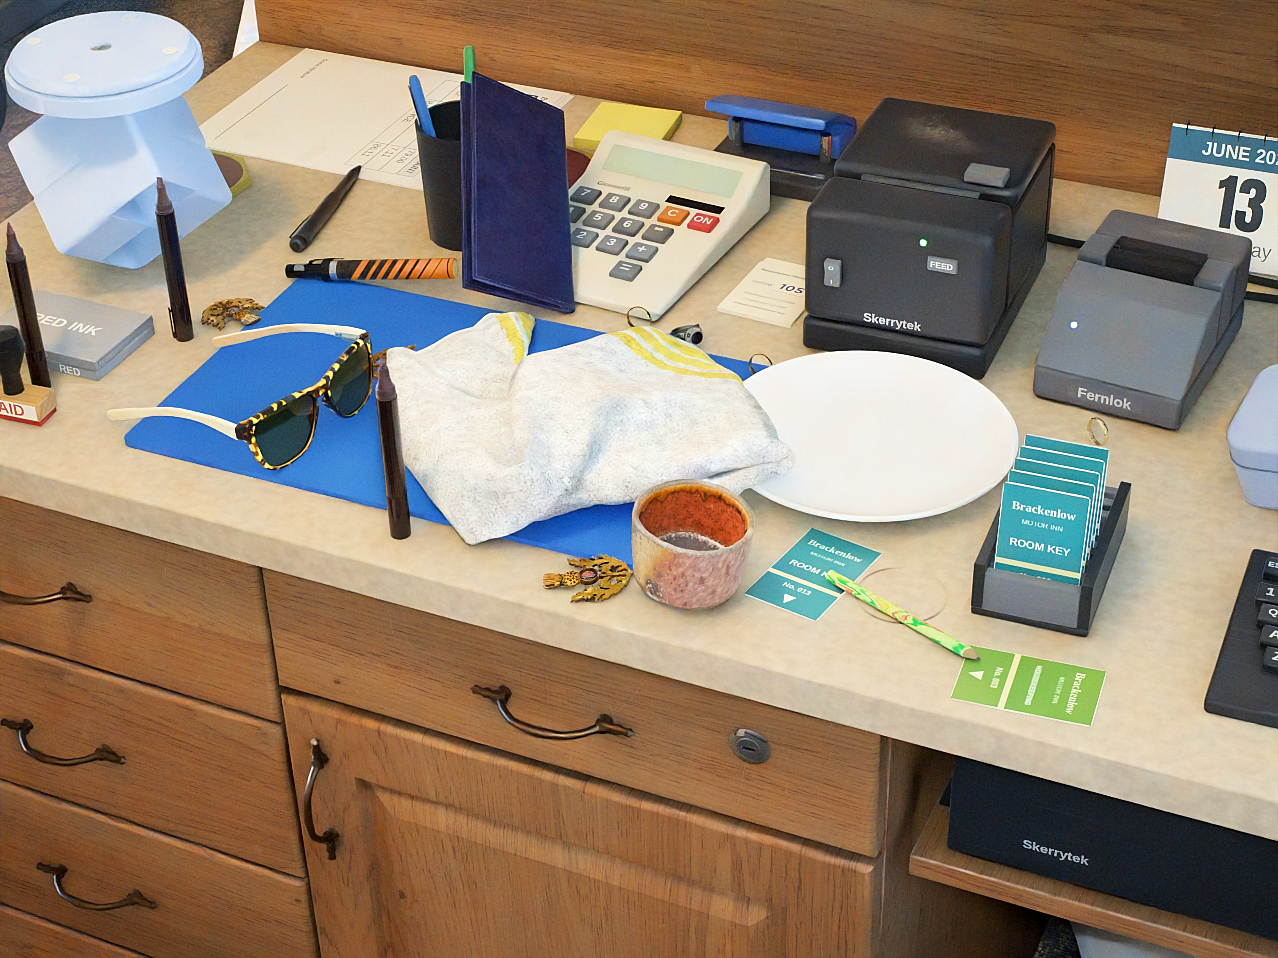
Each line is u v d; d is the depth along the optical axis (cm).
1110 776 131.6
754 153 192.4
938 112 172.5
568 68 206.0
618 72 203.9
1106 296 160.7
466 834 163.5
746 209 182.1
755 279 177.2
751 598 144.2
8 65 169.9
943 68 190.0
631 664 143.3
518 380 154.9
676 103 203.1
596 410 151.3
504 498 146.9
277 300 176.3
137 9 420.9
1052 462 141.2
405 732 160.5
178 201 174.9
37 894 192.1
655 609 143.6
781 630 141.5
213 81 211.5
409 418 154.7
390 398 144.3
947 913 174.0
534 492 146.4
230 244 185.0
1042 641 139.8
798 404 161.1
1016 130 169.7
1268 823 128.5
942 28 188.1
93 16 175.8
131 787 177.8
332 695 161.3
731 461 150.1
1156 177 187.1
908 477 153.4
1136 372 158.1
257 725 166.9
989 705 134.9
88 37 172.6
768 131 192.3
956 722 134.4
